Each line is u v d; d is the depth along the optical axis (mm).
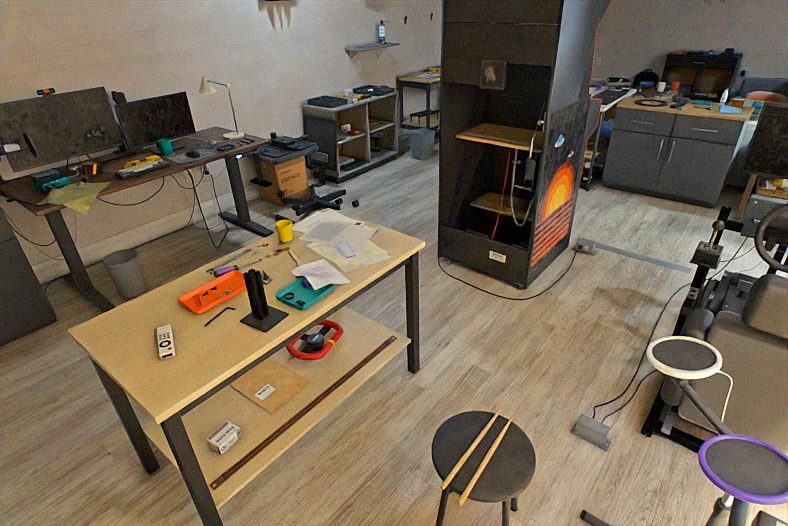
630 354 2418
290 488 1844
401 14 5159
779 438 1633
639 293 2873
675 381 1449
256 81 4040
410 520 1717
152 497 1833
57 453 2026
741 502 1101
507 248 2847
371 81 5116
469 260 3081
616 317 2682
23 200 2572
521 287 2961
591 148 4275
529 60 2293
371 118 5197
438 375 2341
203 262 3398
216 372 1361
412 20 5325
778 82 5150
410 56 5486
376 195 4347
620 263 3177
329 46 4530
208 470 1676
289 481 1870
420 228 3735
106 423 2157
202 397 1370
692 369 1339
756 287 1365
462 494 1318
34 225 3102
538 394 2211
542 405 2153
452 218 3214
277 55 4121
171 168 2943
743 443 1137
